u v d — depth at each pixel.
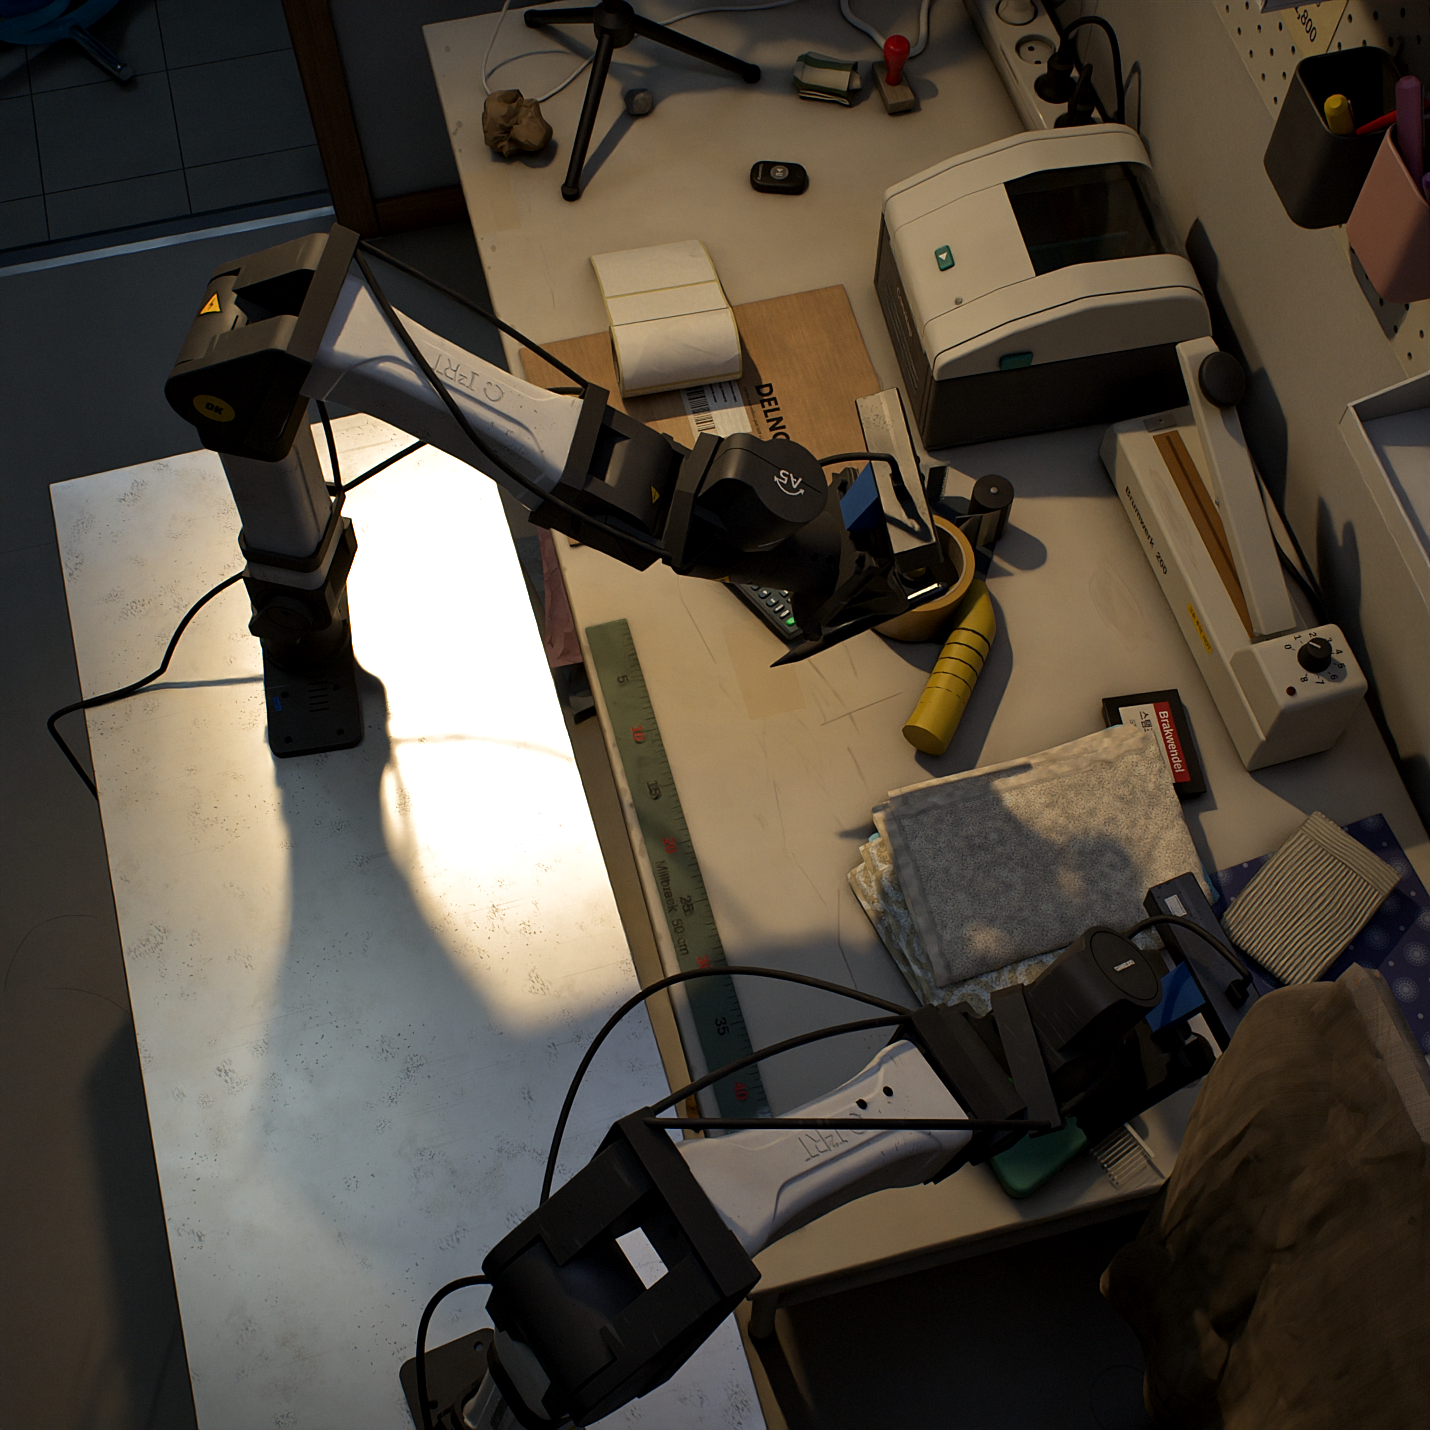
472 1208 1.312
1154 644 1.541
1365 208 1.206
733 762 1.489
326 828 1.441
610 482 1.188
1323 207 1.287
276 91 2.807
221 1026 1.370
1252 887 1.417
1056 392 1.581
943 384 1.538
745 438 1.170
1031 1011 1.060
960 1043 1.043
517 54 1.832
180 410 1.166
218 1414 1.250
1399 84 1.148
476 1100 1.347
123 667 1.503
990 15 1.806
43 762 2.304
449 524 1.567
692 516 1.186
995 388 1.558
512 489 1.199
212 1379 1.259
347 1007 1.377
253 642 1.515
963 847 1.405
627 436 1.203
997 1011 1.061
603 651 1.533
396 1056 1.361
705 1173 0.902
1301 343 1.535
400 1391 1.257
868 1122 0.880
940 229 1.559
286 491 1.268
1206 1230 0.992
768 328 1.679
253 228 2.687
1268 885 1.418
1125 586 1.565
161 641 1.514
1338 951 1.394
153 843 1.435
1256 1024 0.880
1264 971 1.412
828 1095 0.978
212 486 1.582
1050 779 1.432
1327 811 1.474
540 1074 1.356
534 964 1.393
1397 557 1.458
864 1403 1.976
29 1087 2.120
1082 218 1.667
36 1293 2.019
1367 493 1.482
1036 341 1.512
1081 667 1.530
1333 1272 0.825
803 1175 0.931
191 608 1.459
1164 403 1.629
